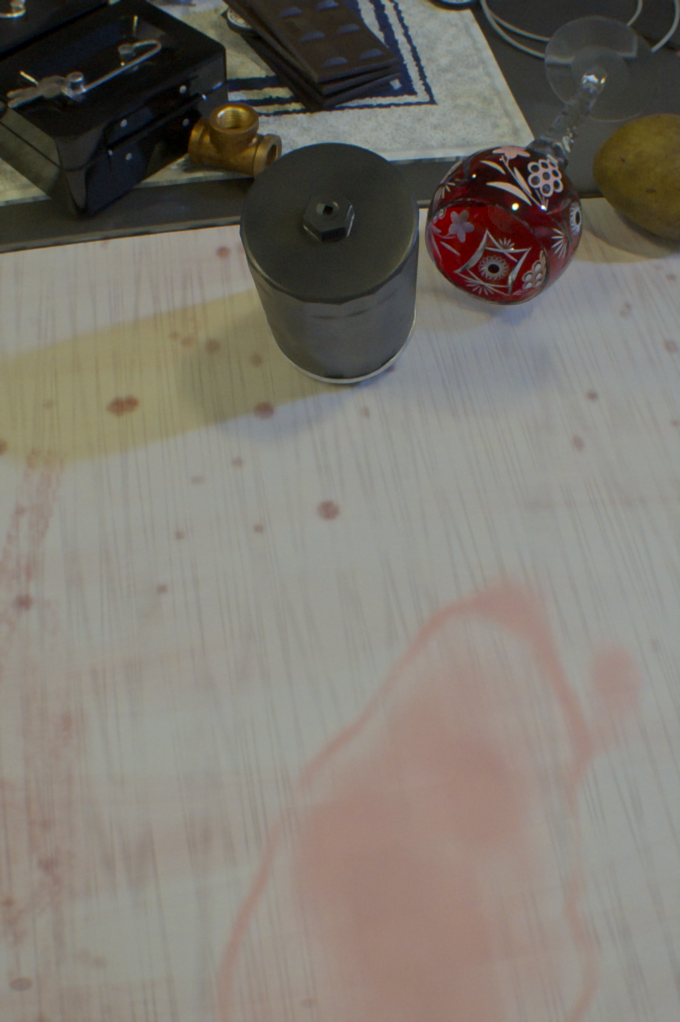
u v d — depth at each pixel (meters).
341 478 0.486
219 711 0.425
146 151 0.563
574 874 0.395
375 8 0.683
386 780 0.412
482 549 0.470
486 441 0.501
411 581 0.460
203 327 0.530
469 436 0.502
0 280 0.542
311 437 0.497
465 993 0.369
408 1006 0.366
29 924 0.375
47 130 0.514
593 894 0.391
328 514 0.476
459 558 0.467
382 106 0.624
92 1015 0.359
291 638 0.443
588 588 0.462
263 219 0.404
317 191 0.405
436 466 0.492
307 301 0.398
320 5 0.629
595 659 0.444
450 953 0.377
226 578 0.457
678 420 0.513
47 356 0.516
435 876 0.393
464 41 0.667
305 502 0.478
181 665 0.435
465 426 0.504
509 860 0.397
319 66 0.596
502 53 0.669
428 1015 0.365
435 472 0.490
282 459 0.490
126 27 0.572
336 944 0.378
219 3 0.680
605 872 0.396
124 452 0.488
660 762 0.421
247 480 0.483
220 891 0.387
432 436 0.501
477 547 0.470
